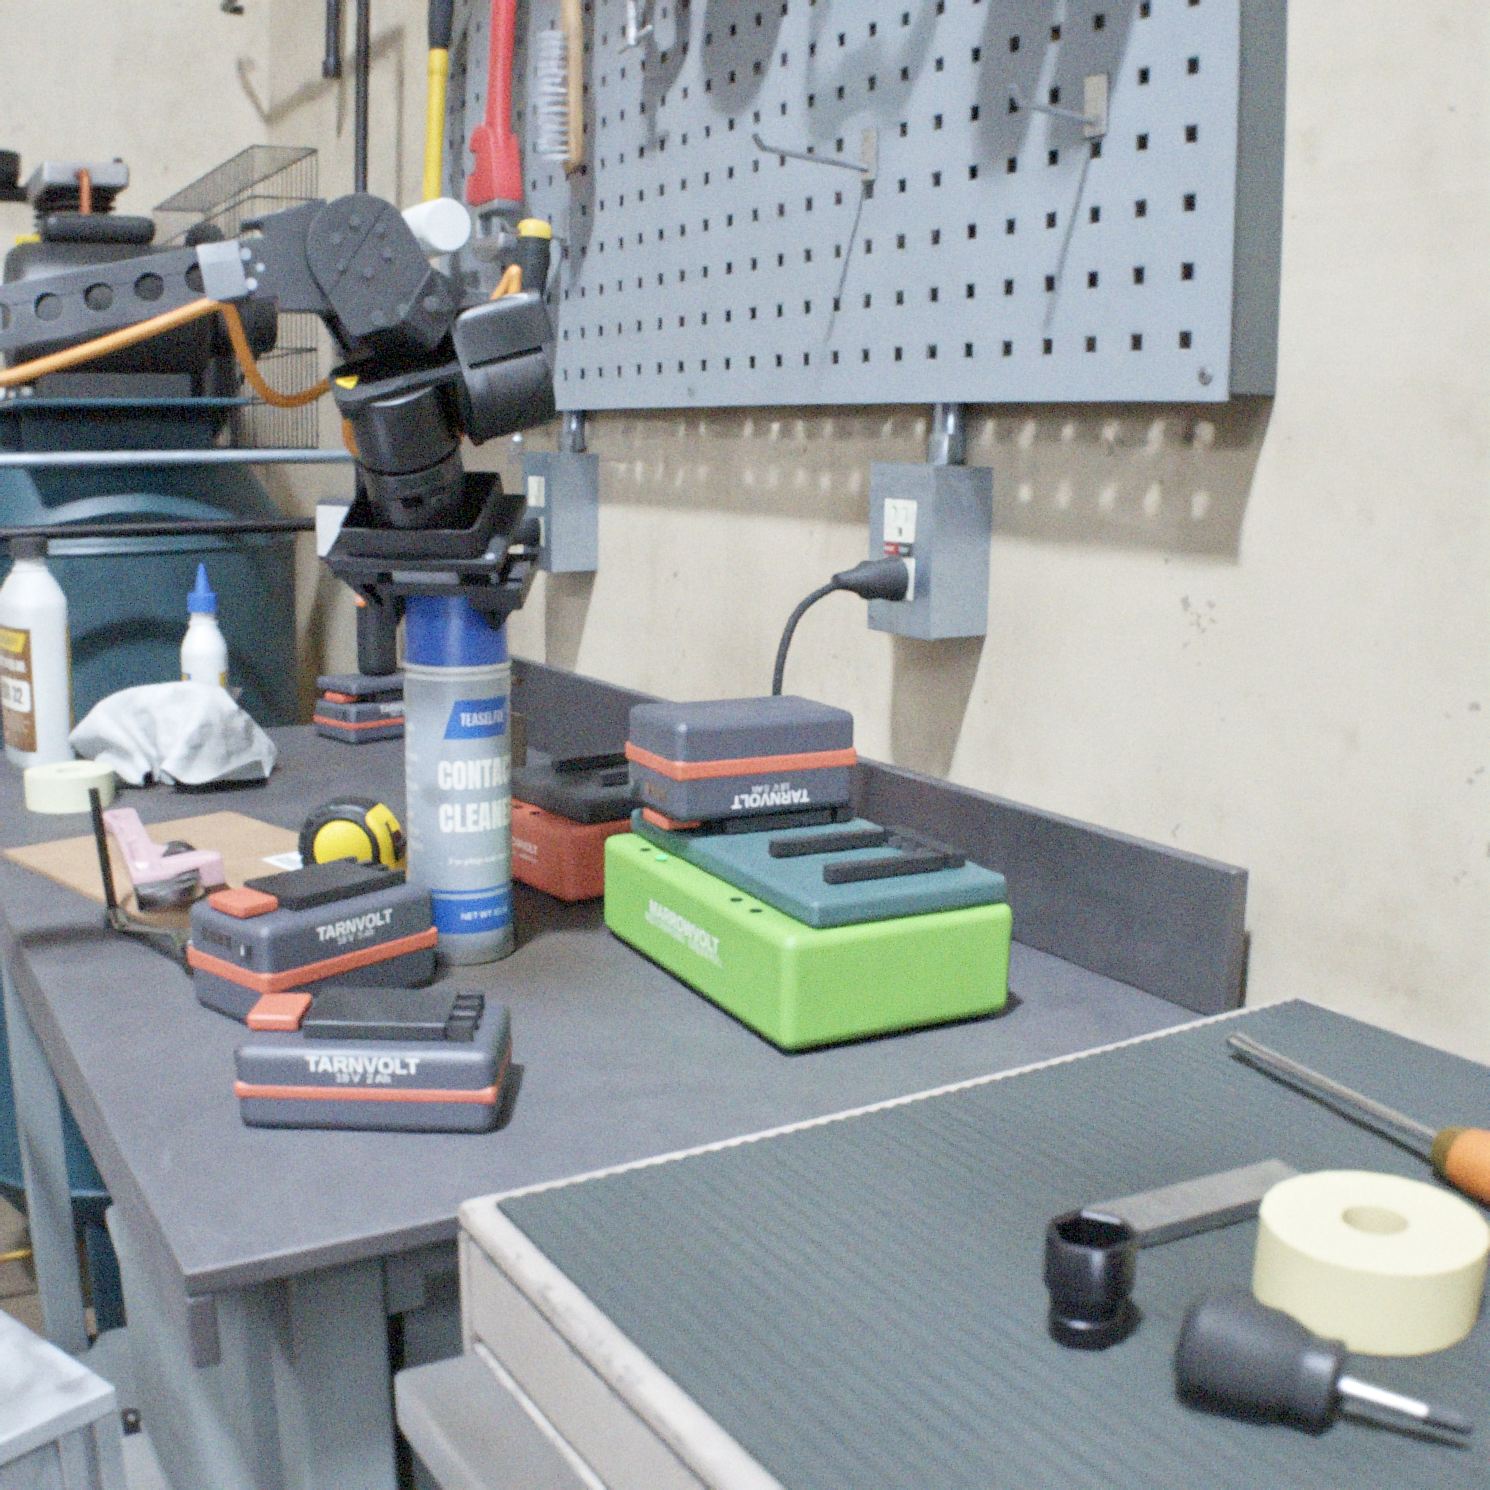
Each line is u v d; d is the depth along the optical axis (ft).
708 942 3.046
